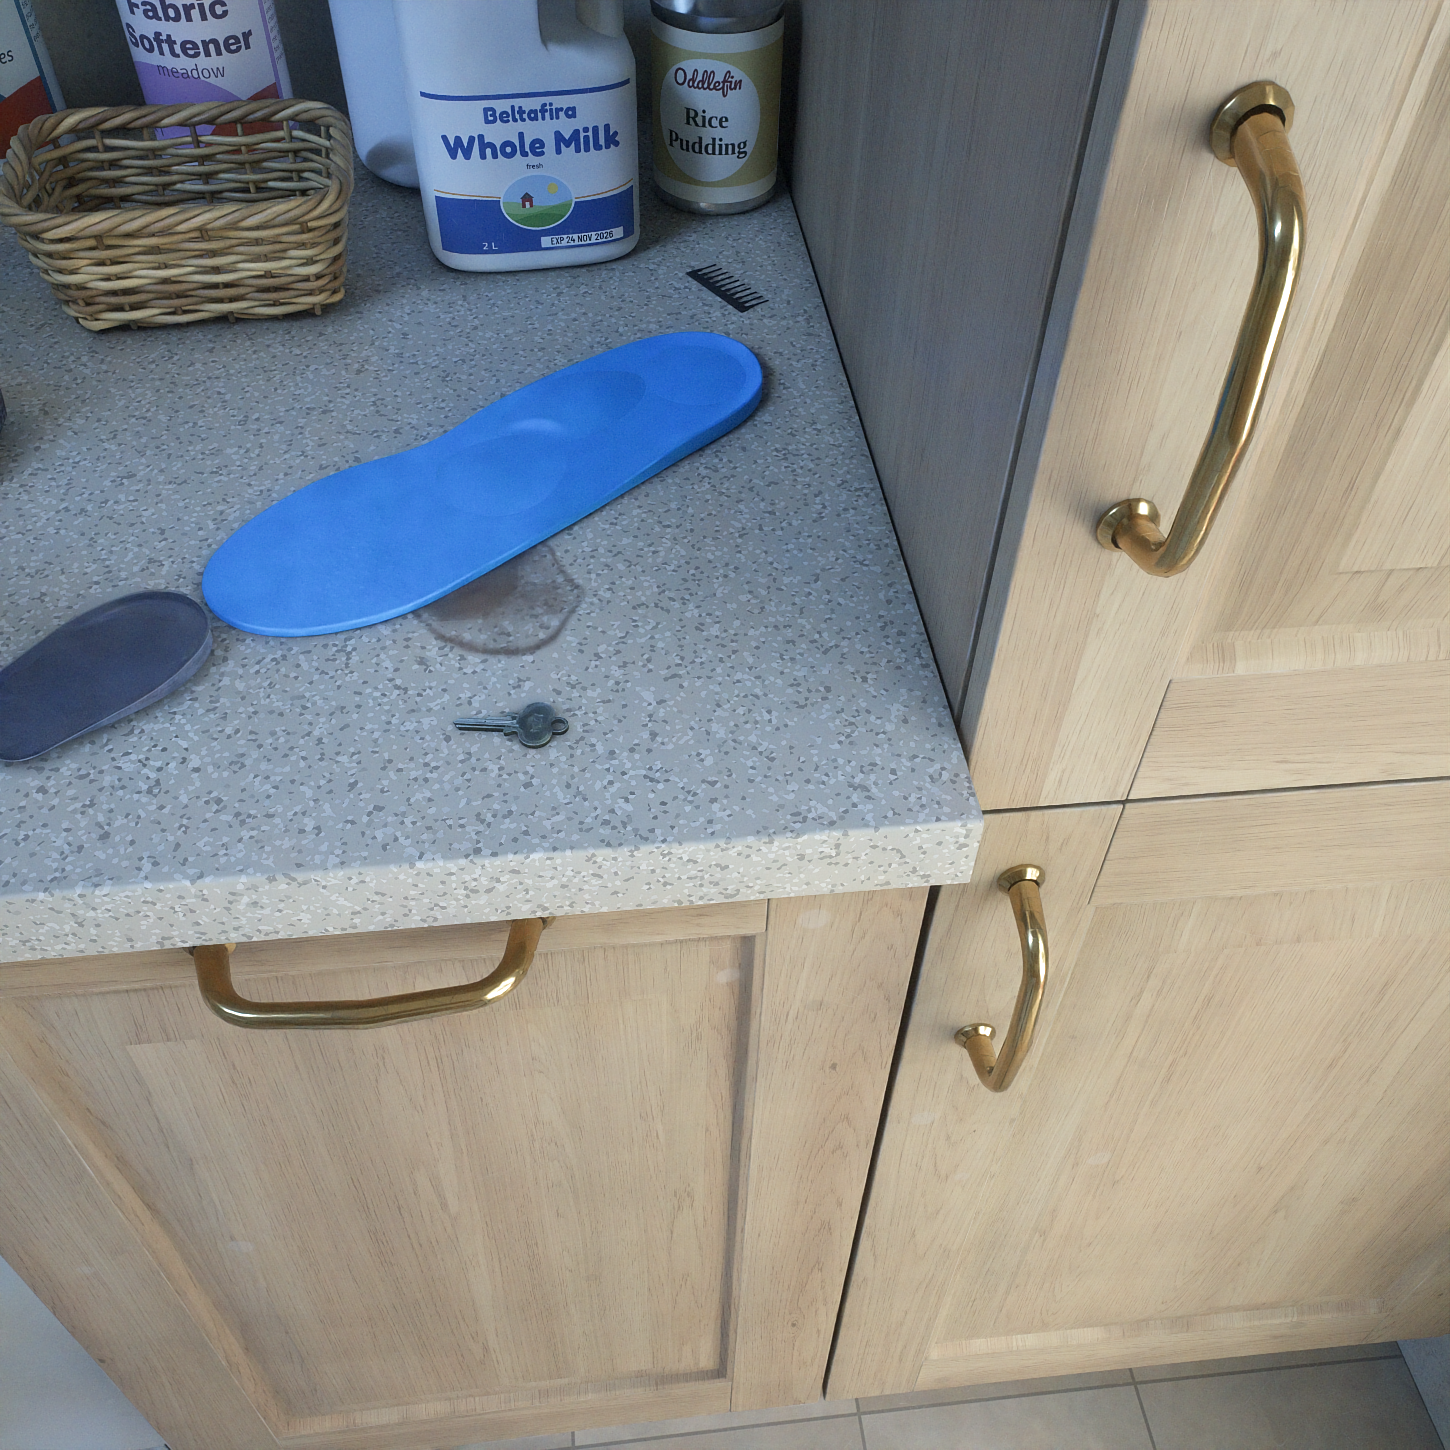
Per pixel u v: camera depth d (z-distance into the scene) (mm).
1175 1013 689
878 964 623
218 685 534
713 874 500
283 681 536
